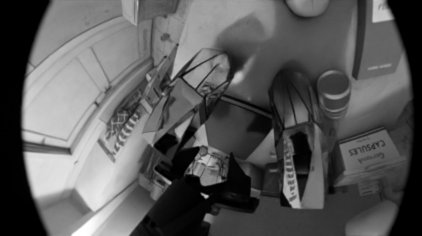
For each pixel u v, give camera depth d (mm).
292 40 57
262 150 237
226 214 439
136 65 982
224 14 68
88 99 329
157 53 1128
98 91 455
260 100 136
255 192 406
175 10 576
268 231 206
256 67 103
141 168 2224
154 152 2673
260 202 341
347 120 51
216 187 103
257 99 137
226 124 190
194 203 67
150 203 1894
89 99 344
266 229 219
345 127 58
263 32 68
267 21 57
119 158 796
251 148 218
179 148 52
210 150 418
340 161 64
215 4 61
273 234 182
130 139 1014
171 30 790
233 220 374
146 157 2472
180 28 755
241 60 105
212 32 90
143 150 1968
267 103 133
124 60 687
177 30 781
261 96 130
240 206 78
